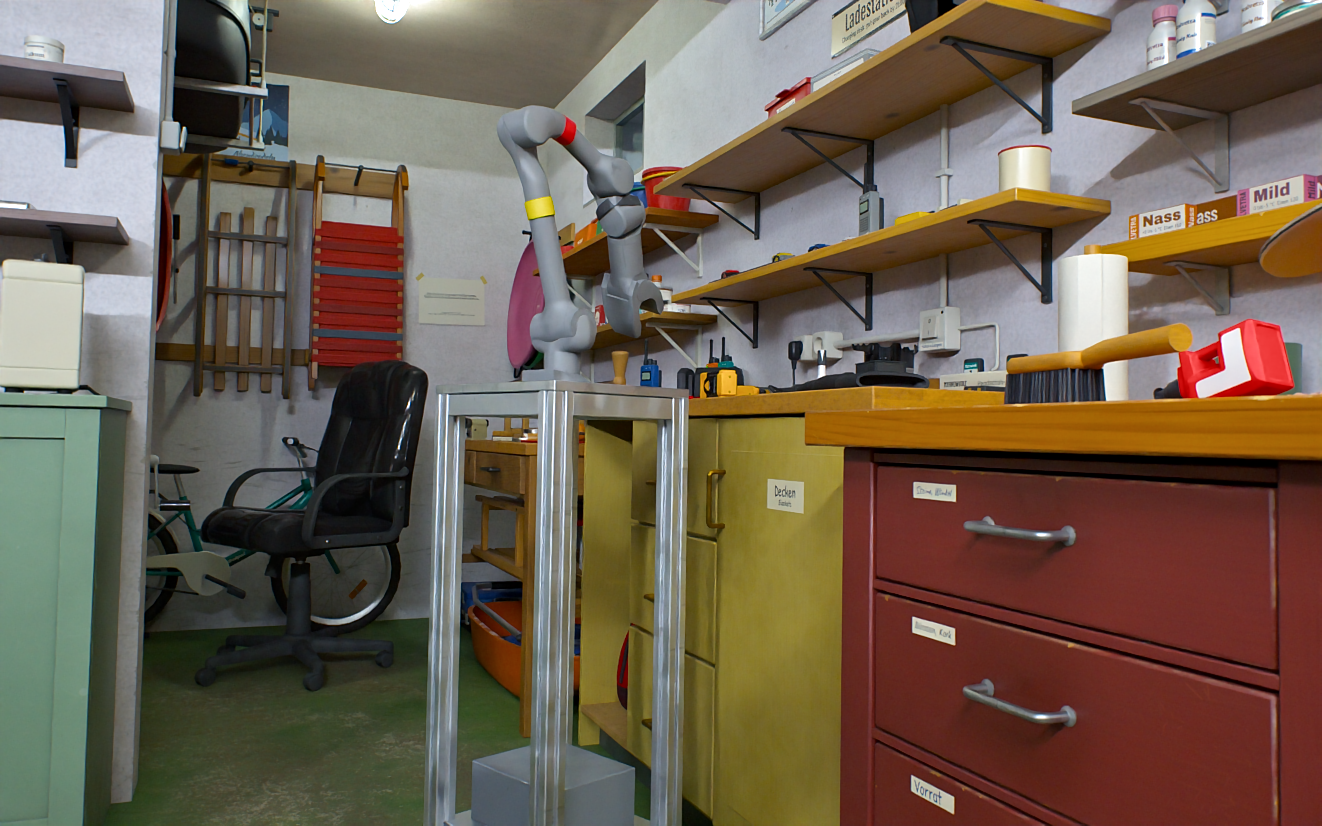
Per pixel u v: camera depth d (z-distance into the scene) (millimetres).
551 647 1534
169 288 3868
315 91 4353
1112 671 891
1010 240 1840
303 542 3209
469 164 4605
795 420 1635
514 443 2854
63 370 1858
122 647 2209
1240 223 1257
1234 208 1367
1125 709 877
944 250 1962
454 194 4574
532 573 2741
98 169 2220
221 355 4137
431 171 4537
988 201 1605
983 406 981
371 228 4159
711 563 1909
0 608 1767
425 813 1746
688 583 2004
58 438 1809
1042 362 1060
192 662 3526
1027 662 987
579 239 3694
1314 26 1133
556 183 4612
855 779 1246
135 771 2275
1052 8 1588
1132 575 874
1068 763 934
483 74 4259
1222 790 788
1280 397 700
